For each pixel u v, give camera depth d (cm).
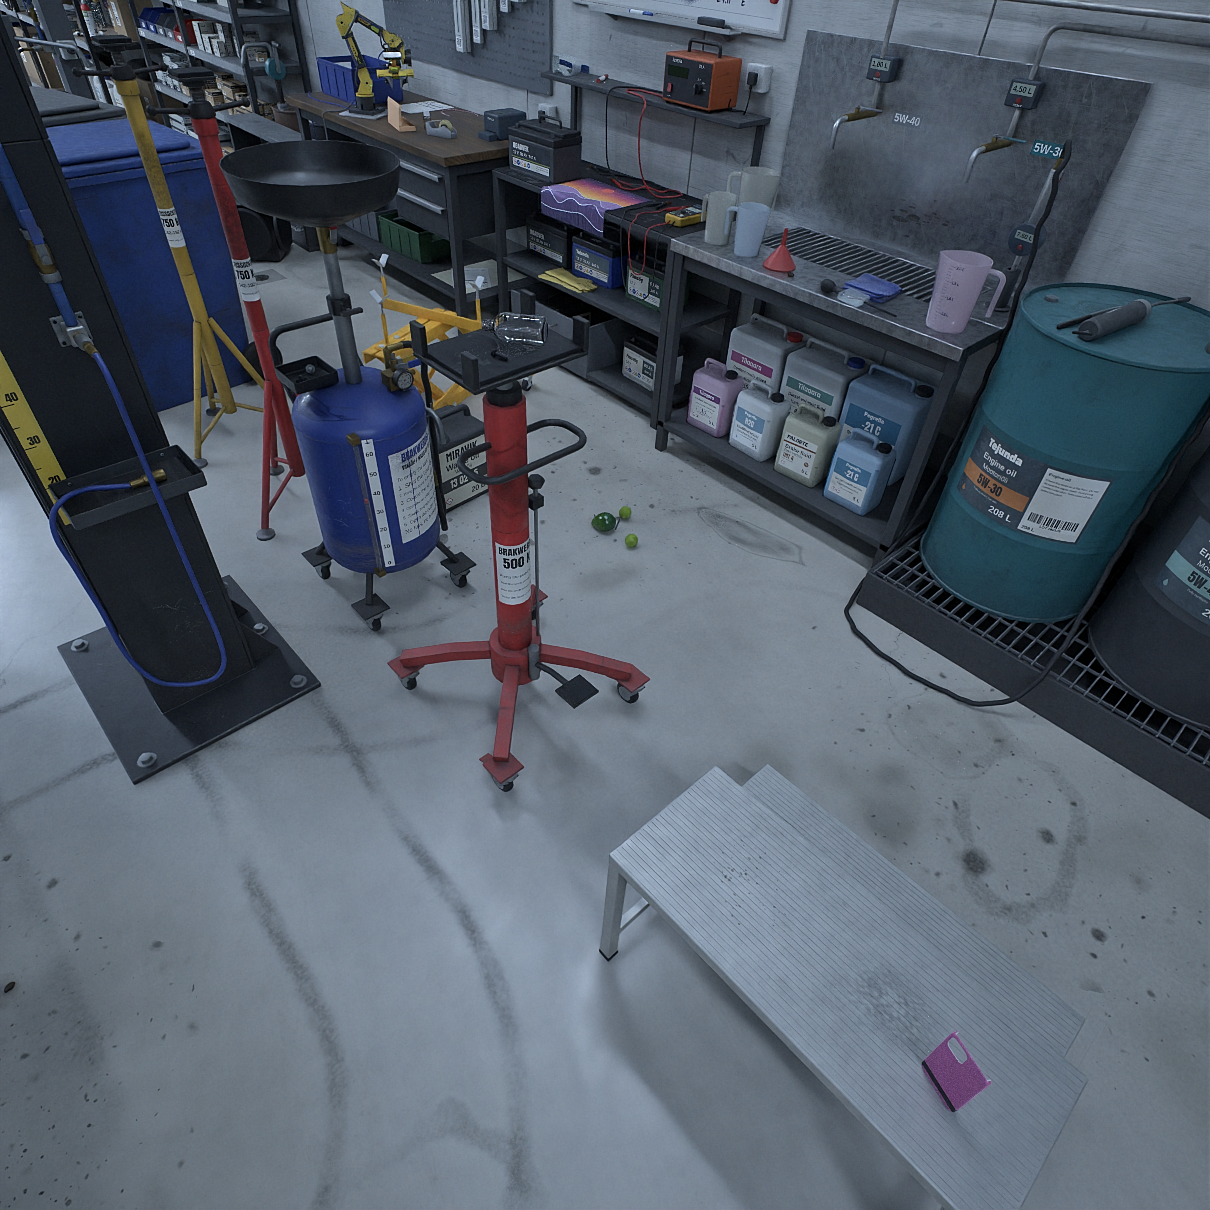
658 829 154.2
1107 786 221.4
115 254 305.1
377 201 179.9
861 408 296.7
